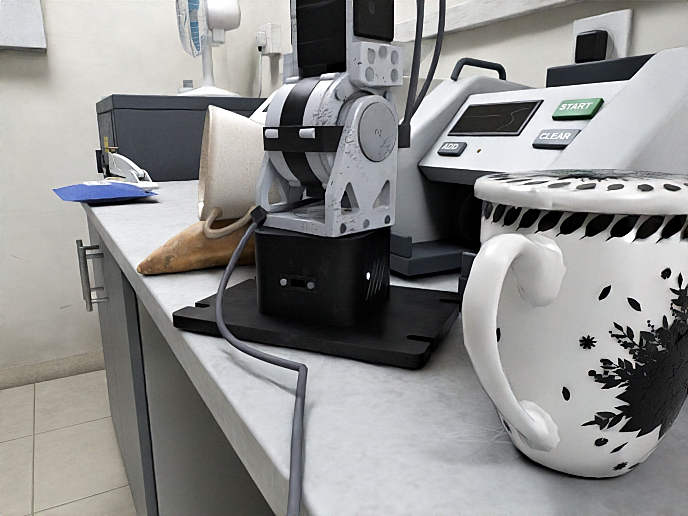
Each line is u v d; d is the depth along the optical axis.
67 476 1.433
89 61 1.851
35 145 1.824
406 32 1.048
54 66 1.805
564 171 0.202
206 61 1.715
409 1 1.063
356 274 0.339
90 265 1.986
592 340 0.177
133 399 0.919
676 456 0.221
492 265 0.160
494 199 0.190
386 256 0.385
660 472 0.211
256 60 1.810
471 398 0.271
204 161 0.548
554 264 0.176
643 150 0.318
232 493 1.028
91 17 1.828
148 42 1.929
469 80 0.543
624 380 0.179
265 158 0.374
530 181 0.186
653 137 0.320
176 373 0.925
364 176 0.341
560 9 0.768
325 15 0.340
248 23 1.834
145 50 1.929
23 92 1.777
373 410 0.260
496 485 0.204
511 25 0.848
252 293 0.415
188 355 0.352
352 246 0.333
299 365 0.275
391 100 0.361
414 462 0.219
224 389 0.284
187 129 1.571
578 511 0.190
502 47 0.870
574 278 0.175
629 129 0.332
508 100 0.487
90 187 1.048
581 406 0.187
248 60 1.876
